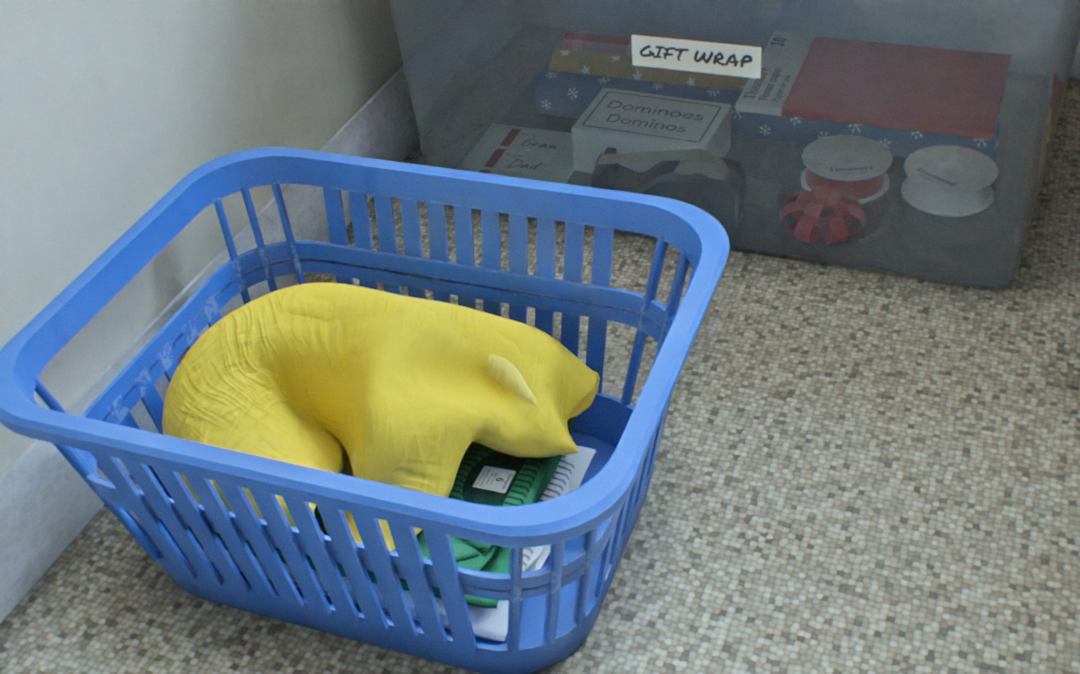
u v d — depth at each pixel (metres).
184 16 0.964
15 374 0.776
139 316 0.977
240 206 1.080
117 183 0.926
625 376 1.038
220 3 1.004
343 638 0.848
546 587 0.724
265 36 1.071
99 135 0.898
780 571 0.865
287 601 0.823
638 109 1.280
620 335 1.081
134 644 0.857
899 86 1.279
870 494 0.915
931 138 1.232
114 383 0.872
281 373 0.877
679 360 0.740
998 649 0.803
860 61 1.327
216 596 0.866
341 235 0.982
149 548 0.854
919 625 0.822
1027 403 0.978
